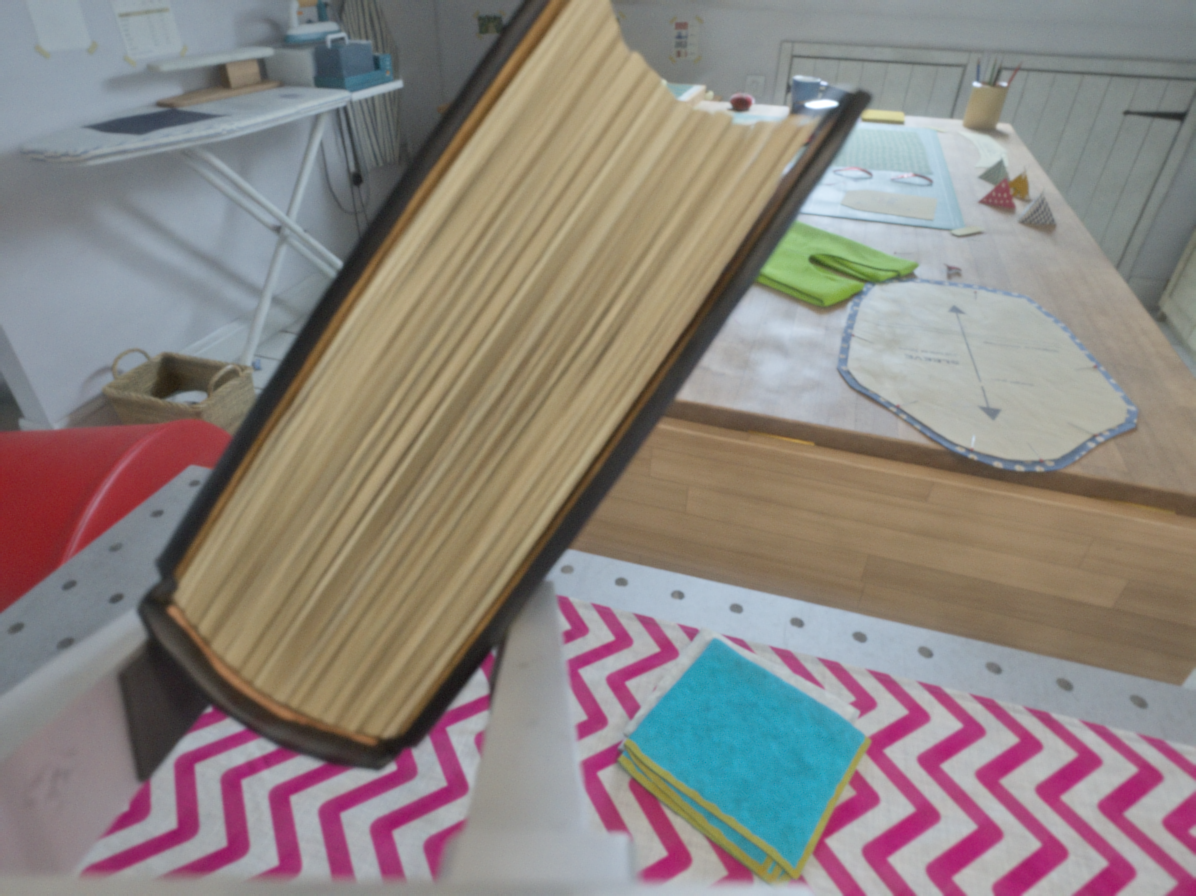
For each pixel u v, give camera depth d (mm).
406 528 122
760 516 800
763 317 954
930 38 2986
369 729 123
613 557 909
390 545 121
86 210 2079
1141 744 517
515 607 117
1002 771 498
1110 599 717
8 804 93
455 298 121
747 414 761
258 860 442
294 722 120
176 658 115
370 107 3111
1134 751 512
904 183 1498
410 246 121
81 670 112
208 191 2473
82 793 106
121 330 2259
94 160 1745
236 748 502
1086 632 746
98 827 110
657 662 569
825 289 995
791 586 840
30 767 96
